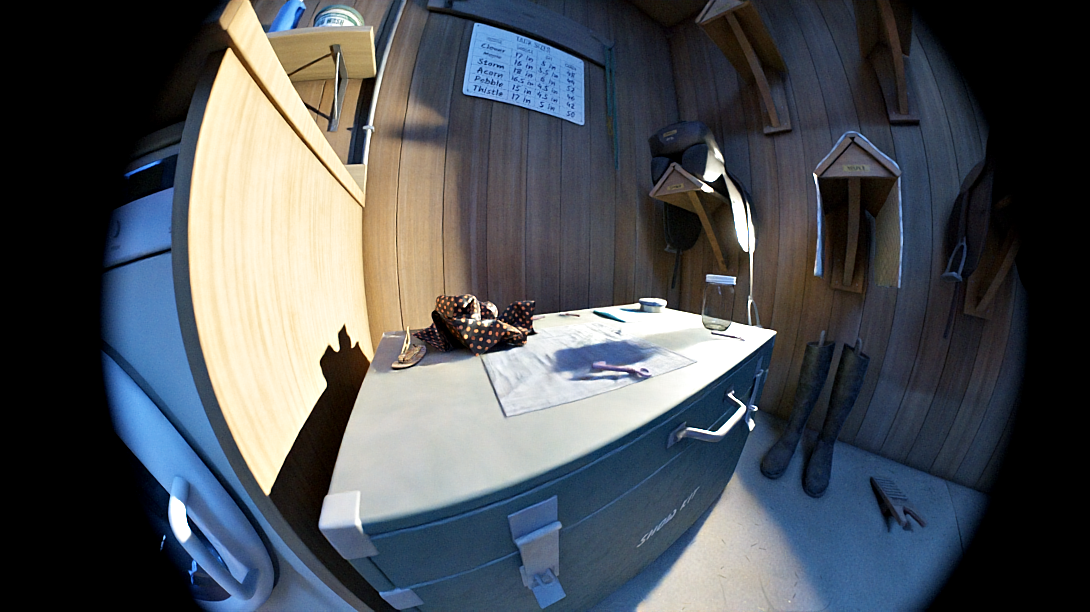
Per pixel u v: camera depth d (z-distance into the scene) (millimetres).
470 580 144
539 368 343
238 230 98
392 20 395
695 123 673
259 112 83
